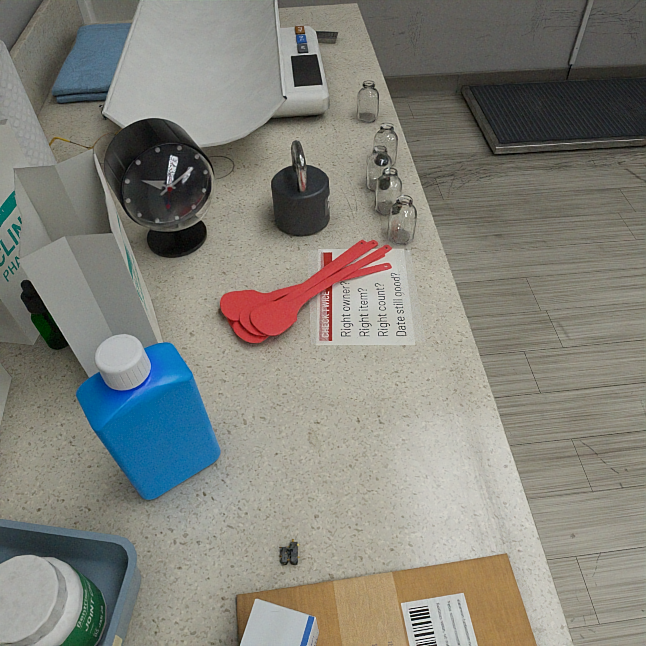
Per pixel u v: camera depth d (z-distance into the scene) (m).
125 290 0.456
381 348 0.583
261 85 0.771
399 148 0.816
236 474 0.497
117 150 0.587
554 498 1.397
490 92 2.592
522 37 2.528
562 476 1.434
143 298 0.522
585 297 1.828
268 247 0.686
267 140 0.839
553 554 1.308
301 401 0.544
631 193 2.174
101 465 0.505
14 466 0.506
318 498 0.481
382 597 0.424
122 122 0.698
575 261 1.937
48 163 0.677
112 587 0.435
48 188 0.486
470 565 0.437
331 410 0.537
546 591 0.426
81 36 1.034
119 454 0.408
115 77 0.743
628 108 2.483
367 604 0.421
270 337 0.596
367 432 0.520
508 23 2.473
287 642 0.358
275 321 0.589
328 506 0.476
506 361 1.673
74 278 0.435
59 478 0.498
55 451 0.515
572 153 2.357
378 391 0.549
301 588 0.430
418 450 0.507
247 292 0.622
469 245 2.002
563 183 2.224
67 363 0.581
